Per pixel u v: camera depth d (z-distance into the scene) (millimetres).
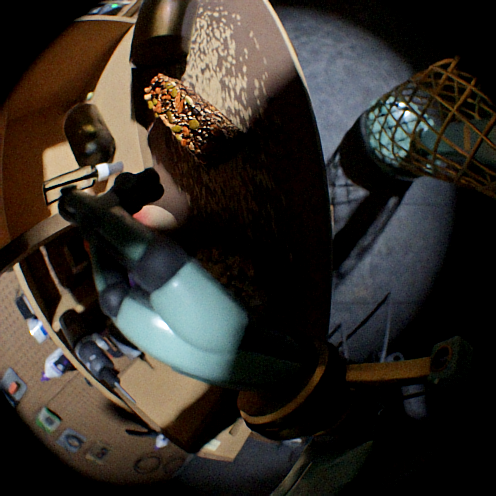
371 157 639
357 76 535
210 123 120
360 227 901
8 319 142
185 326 52
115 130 186
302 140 129
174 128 127
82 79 145
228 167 165
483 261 472
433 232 683
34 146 141
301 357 73
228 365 58
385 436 1146
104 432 314
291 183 149
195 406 279
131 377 343
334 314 1201
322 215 149
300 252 172
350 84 580
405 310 932
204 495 340
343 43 441
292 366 67
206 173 178
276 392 67
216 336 55
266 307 177
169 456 552
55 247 365
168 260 52
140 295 58
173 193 207
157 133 180
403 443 628
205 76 128
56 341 229
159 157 193
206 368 56
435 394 882
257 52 100
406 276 859
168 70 135
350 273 1032
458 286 653
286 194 155
